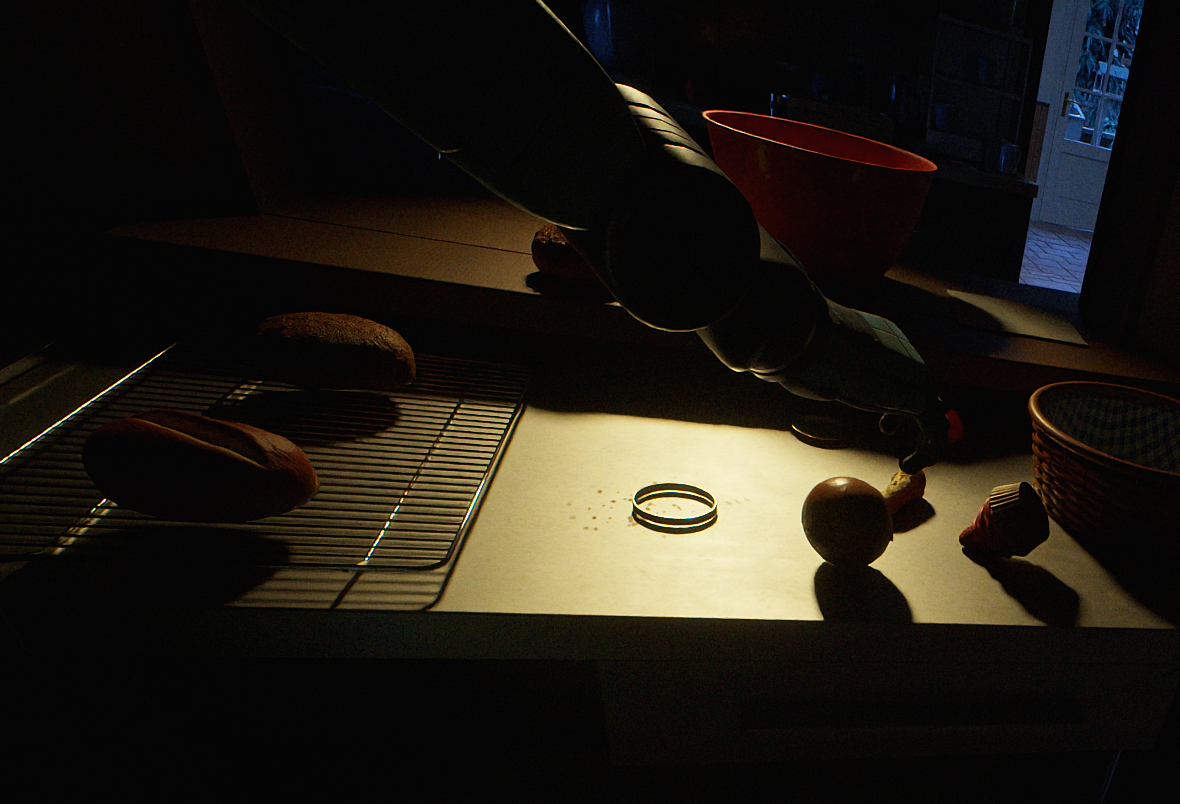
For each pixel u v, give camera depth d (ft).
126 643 1.620
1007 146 9.518
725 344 1.307
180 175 2.591
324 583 1.743
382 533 1.902
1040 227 26.763
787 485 2.544
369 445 2.212
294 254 2.466
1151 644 2.365
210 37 2.434
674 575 2.039
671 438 2.629
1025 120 10.743
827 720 2.175
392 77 0.823
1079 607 2.338
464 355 2.789
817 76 9.349
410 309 2.578
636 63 8.584
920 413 1.684
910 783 4.594
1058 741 2.424
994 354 3.204
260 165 2.676
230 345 2.490
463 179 8.296
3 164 2.475
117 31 2.365
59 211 2.572
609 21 8.072
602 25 8.213
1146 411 3.092
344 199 2.995
